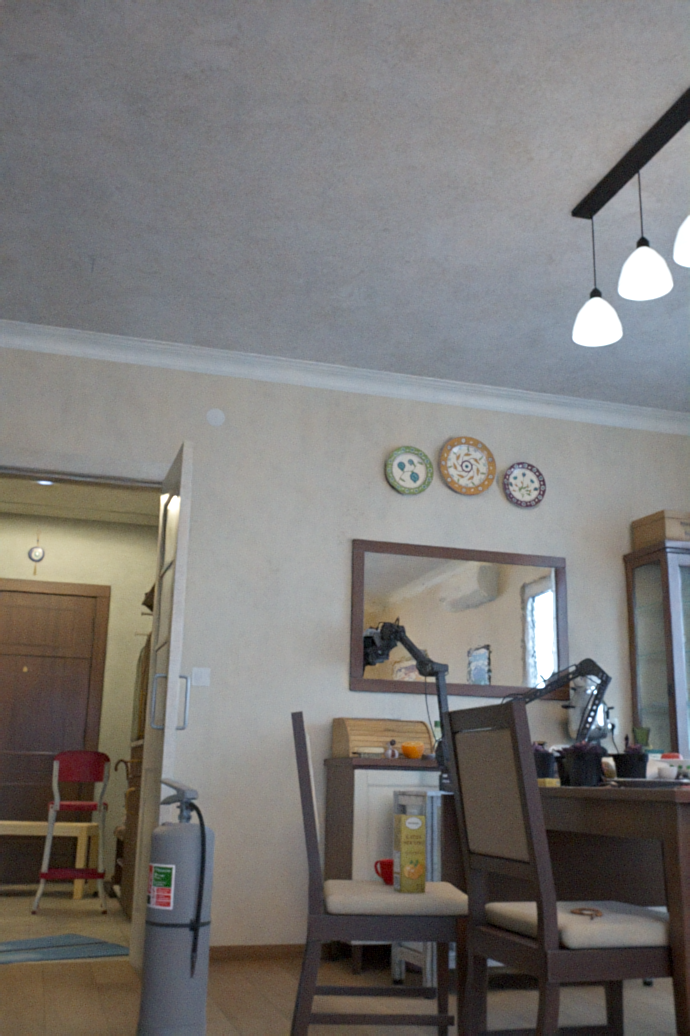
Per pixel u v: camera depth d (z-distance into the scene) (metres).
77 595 7.893
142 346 4.919
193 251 4.058
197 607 4.765
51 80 3.077
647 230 3.833
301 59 2.964
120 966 4.248
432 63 2.969
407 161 3.440
